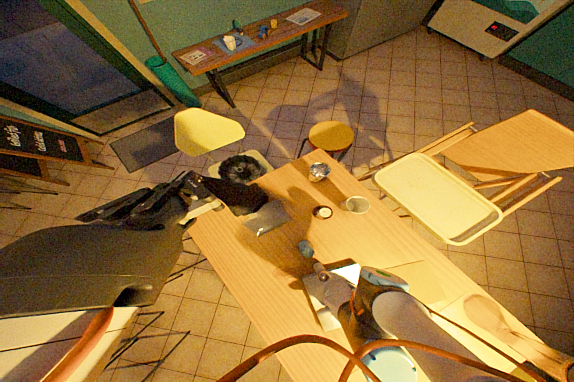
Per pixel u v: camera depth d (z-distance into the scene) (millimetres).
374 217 490
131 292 69
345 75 1629
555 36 1287
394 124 1441
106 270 62
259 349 985
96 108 1270
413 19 1603
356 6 1225
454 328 403
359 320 259
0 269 50
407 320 185
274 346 102
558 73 1389
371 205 501
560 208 1187
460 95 1518
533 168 505
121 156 1409
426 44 1731
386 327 211
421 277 437
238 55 1128
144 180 1341
